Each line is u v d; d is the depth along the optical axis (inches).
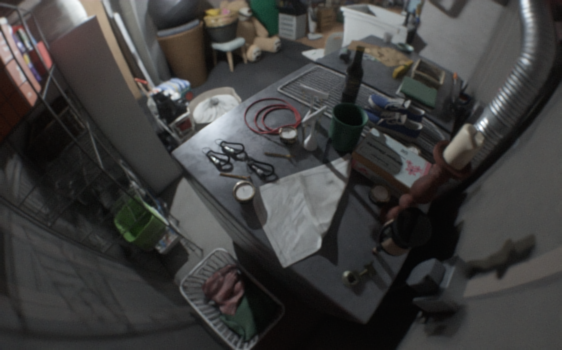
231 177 19.79
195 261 51.00
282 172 20.06
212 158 20.66
